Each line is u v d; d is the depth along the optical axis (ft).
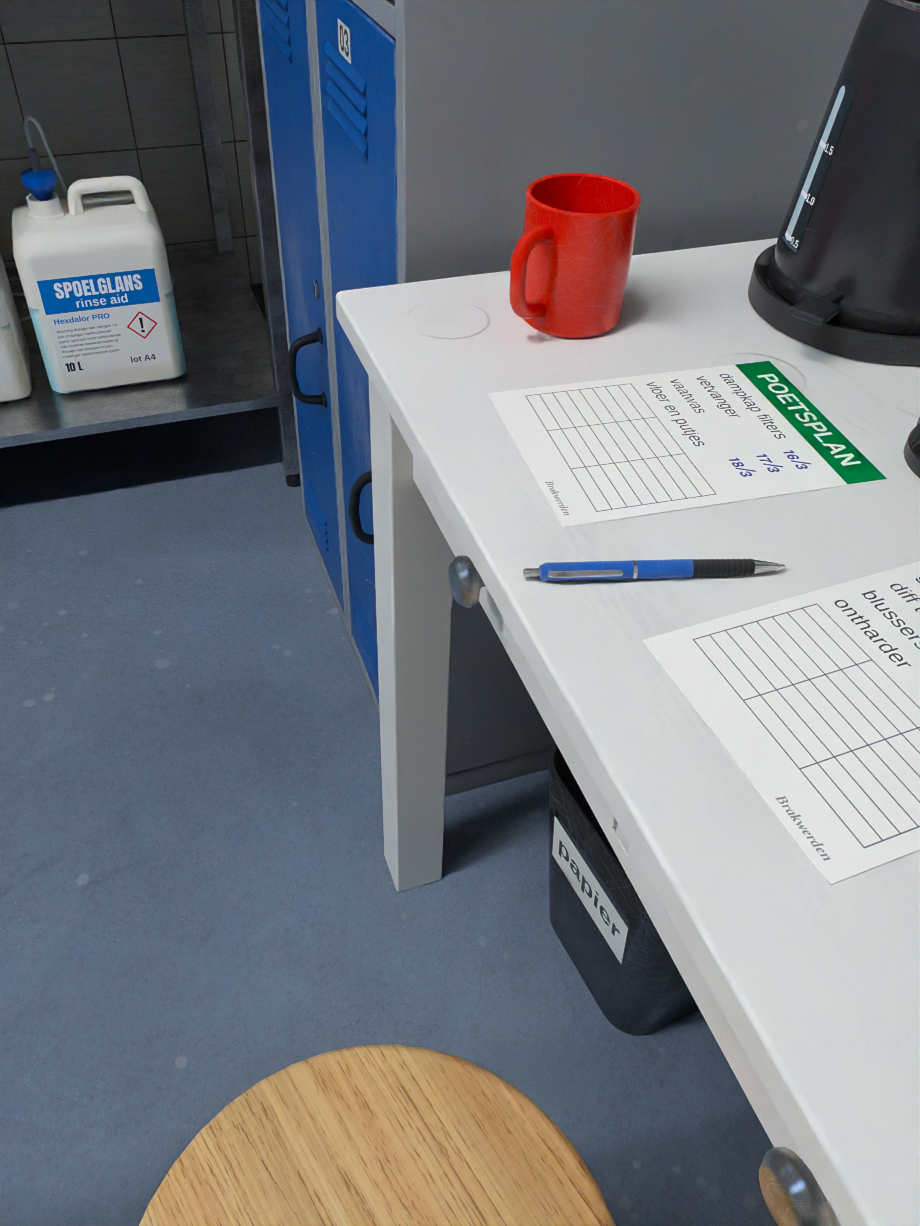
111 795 4.360
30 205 5.046
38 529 5.695
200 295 6.481
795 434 2.065
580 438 2.027
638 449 2.004
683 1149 3.371
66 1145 3.318
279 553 5.608
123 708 4.729
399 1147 1.986
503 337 2.342
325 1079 2.072
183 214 6.942
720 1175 3.316
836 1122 1.068
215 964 3.802
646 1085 3.523
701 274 2.635
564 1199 1.922
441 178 2.532
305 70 3.271
